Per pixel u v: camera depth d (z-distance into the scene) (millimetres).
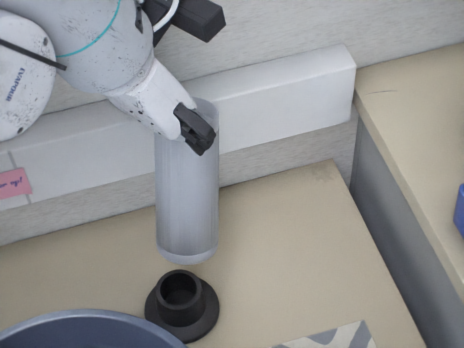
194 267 1135
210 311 1078
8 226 1148
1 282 1131
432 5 1060
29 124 636
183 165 909
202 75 1031
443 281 1027
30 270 1142
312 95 1049
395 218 1144
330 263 1131
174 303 1087
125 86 756
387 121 1041
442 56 1112
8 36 582
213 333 1070
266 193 1212
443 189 970
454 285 916
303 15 1004
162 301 1038
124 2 682
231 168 1200
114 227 1183
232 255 1145
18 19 591
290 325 1073
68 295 1114
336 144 1233
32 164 990
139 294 1111
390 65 1105
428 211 951
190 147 876
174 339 815
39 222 1162
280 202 1200
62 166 1010
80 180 1040
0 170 981
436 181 978
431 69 1097
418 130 1030
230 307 1094
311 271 1124
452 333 1043
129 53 704
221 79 1023
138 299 1106
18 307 1106
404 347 1048
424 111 1050
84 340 852
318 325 1072
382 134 1028
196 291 1045
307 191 1211
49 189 1036
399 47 1104
